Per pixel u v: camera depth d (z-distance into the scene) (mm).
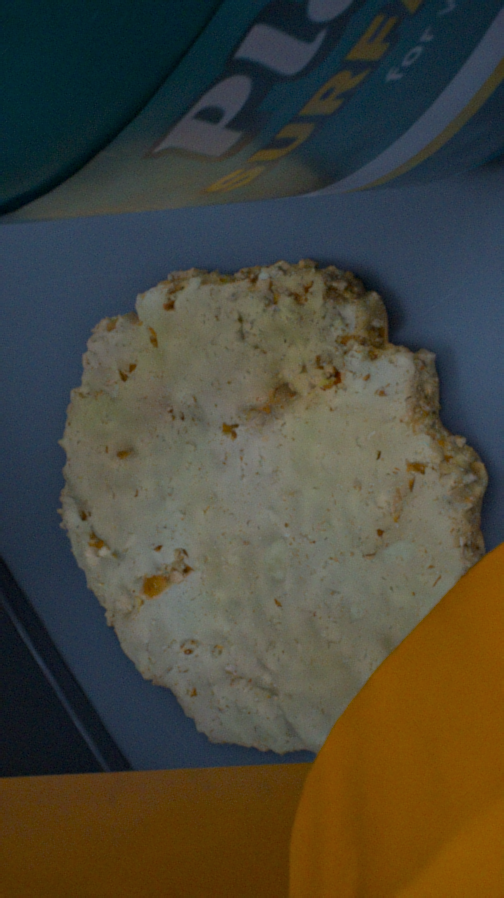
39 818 176
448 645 64
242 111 217
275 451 305
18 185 206
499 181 295
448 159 272
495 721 57
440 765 58
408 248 303
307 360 301
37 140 199
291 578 307
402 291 305
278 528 307
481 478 299
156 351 317
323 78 223
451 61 242
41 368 338
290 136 230
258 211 314
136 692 337
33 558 344
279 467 305
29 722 328
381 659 302
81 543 328
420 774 59
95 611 339
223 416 310
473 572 67
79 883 162
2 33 185
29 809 179
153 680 324
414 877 55
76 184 210
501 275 297
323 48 217
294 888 66
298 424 303
